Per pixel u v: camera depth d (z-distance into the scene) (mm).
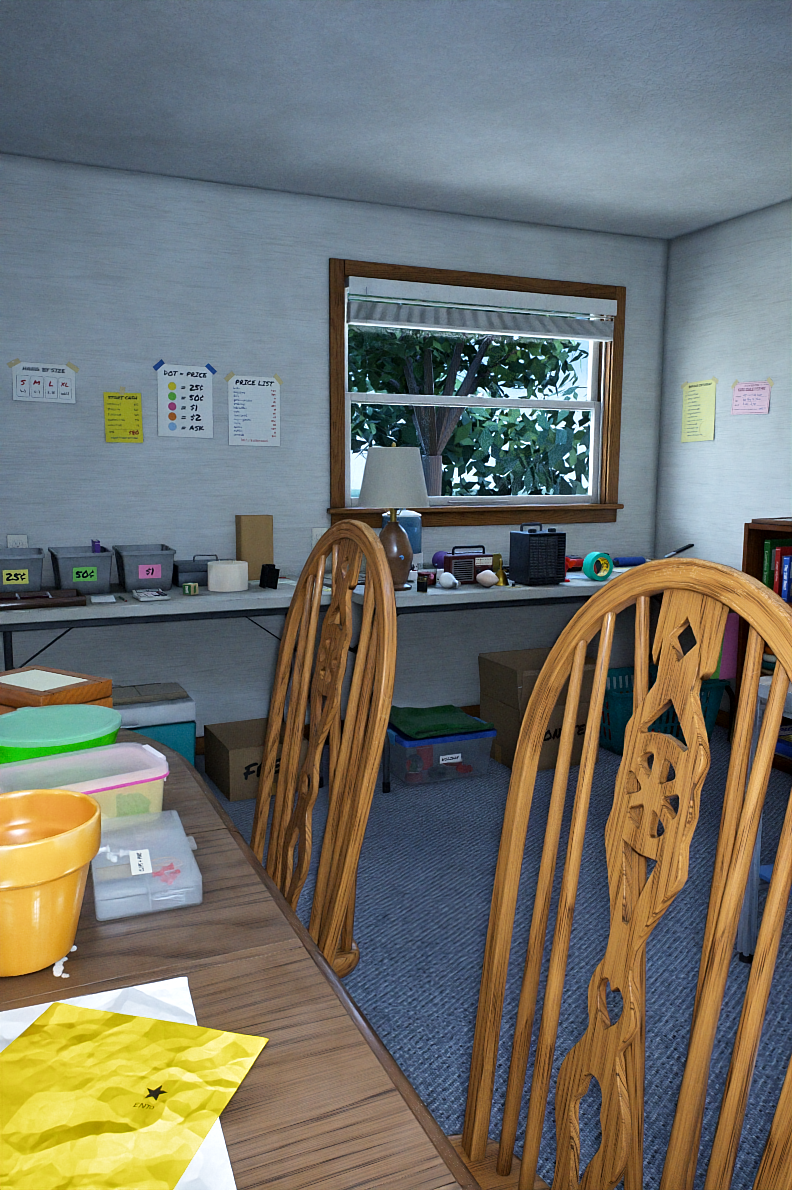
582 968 2218
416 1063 1866
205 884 985
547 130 3020
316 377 3846
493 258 4109
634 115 2895
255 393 3750
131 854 988
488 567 3638
